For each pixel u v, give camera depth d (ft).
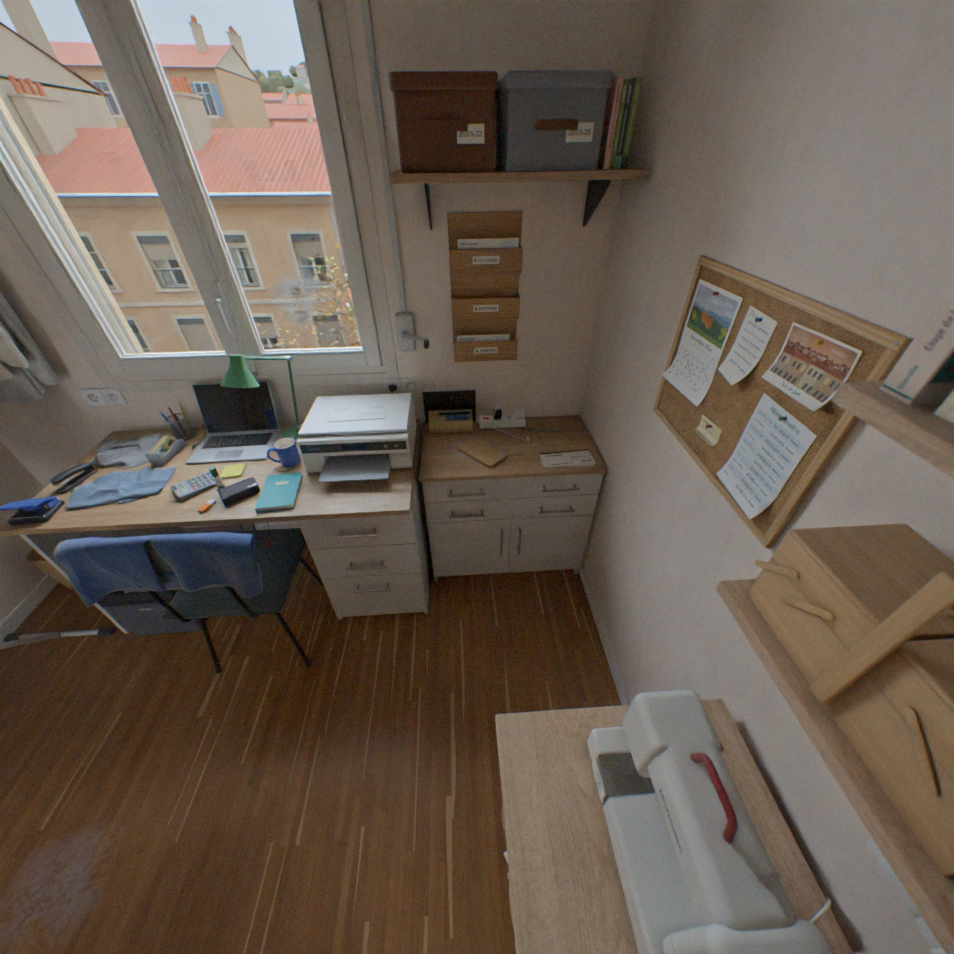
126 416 6.101
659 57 3.756
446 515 5.792
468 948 3.745
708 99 3.092
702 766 1.964
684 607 3.742
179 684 5.603
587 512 5.936
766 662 1.815
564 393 6.317
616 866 2.381
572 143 3.760
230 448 5.689
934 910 1.214
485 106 3.557
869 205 1.957
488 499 5.662
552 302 5.441
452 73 3.407
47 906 4.003
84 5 3.603
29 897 4.054
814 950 1.526
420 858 4.209
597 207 4.794
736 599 2.021
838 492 2.173
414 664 5.773
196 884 4.092
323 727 5.161
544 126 3.608
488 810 4.502
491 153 3.760
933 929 1.220
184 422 5.807
